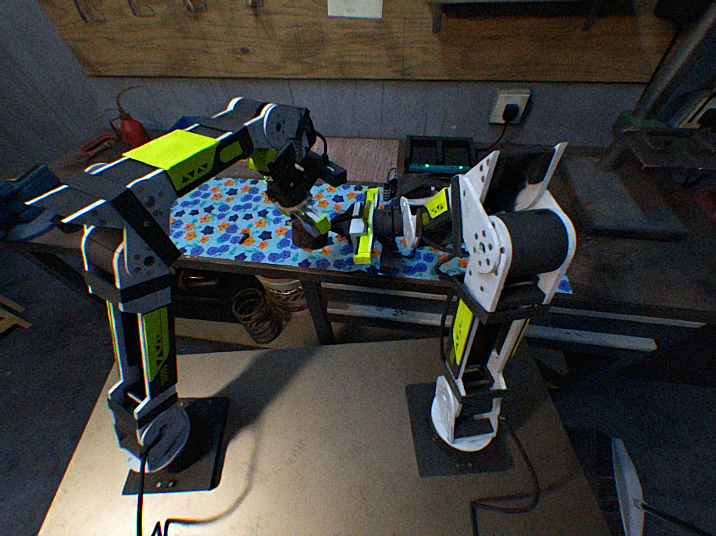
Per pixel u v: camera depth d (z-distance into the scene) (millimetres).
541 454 486
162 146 326
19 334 1682
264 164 445
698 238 732
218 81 1029
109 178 287
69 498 480
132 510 466
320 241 606
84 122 1251
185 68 991
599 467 1169
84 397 1449
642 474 1166
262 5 824
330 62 909
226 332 1419
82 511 468
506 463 469
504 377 564
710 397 1321
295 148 488
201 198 920
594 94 885
